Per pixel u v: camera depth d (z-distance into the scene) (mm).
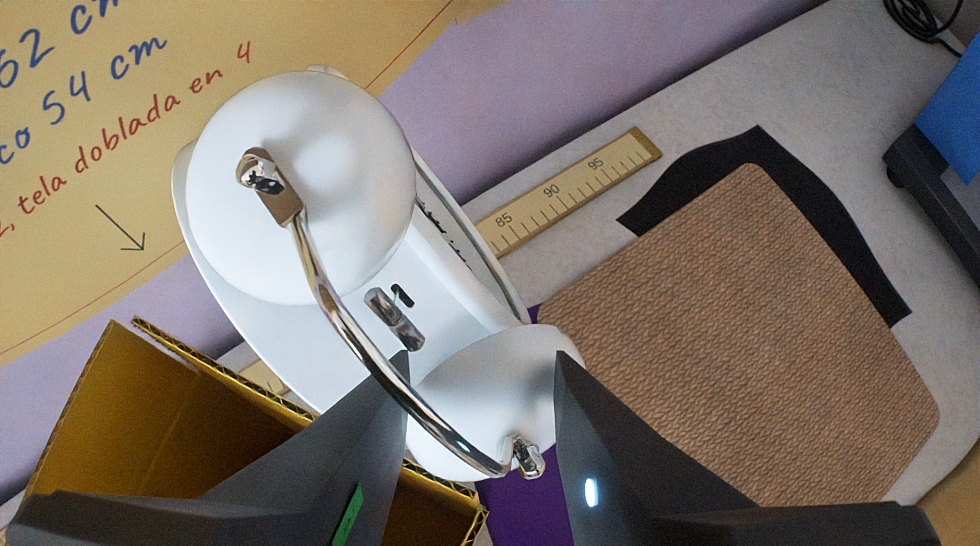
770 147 486
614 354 432
